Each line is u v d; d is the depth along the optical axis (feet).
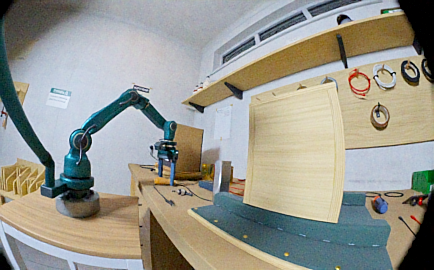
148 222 1.818
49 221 0.421
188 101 4.531
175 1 3.174
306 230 0.424
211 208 0.929
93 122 0.979
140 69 4.195
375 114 0.914
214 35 4.808
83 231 0.554
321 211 0.393
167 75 4.836
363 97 1.087
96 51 3.170
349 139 1.285
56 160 2.363
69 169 0.758
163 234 1.837
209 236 0.605
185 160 2.589
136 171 2.437
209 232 0.649
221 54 5.161
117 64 3.679
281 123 0.657
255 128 0.794
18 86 1.309
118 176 3.548
